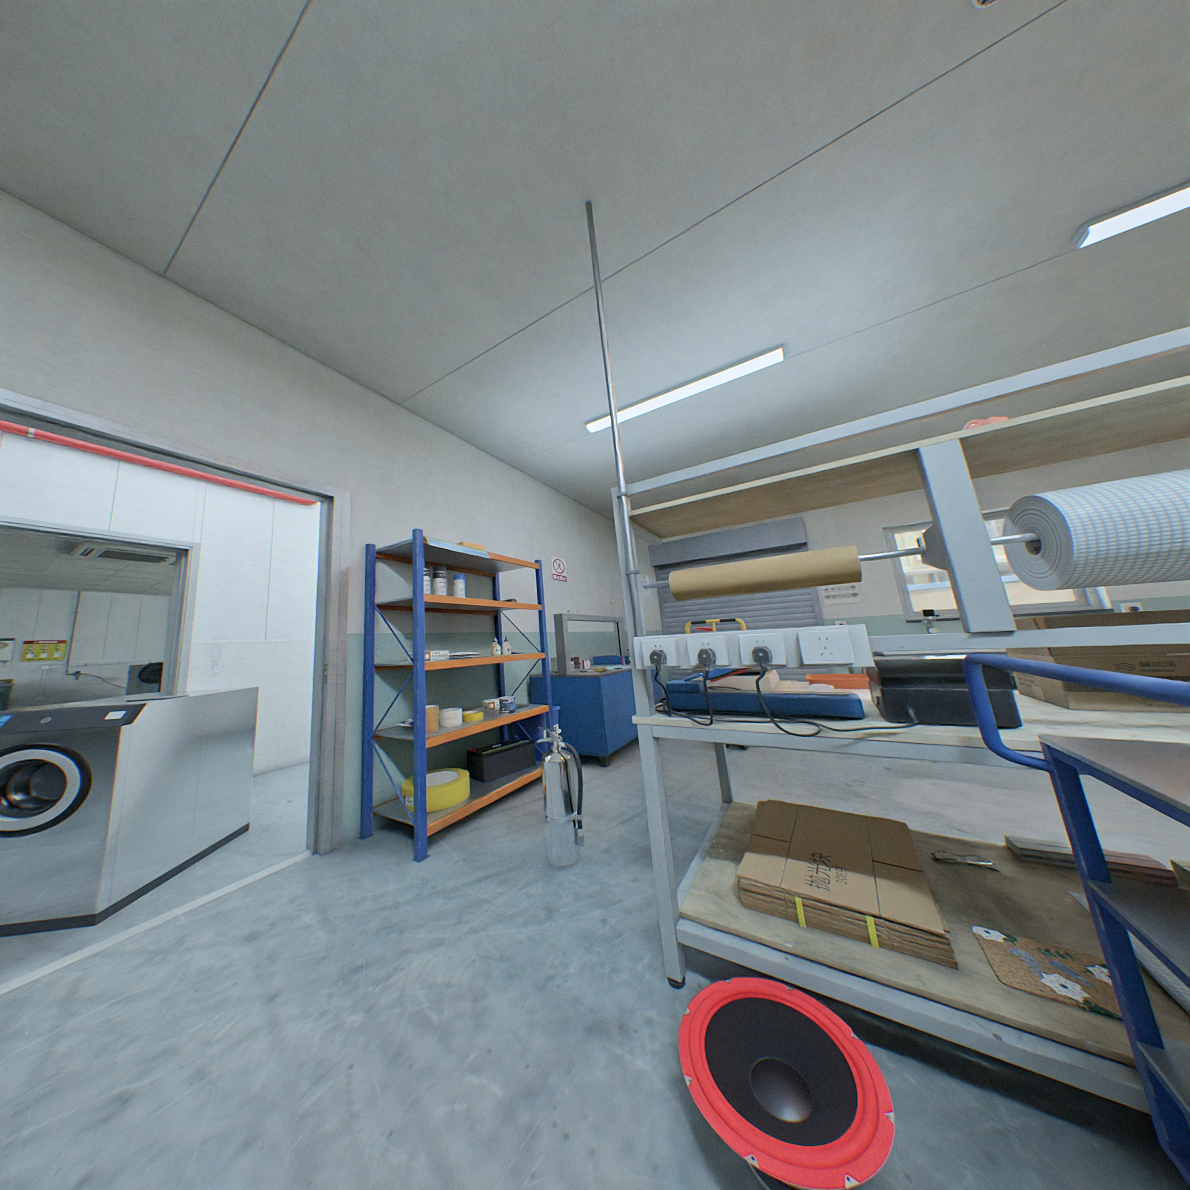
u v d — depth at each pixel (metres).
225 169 1.125
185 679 2.401
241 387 1.582
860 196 1.284
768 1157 0.497
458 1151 0.607
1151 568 0.629
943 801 1.710
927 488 0.747
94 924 1.185
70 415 1.174
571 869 1.347
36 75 0.928
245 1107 0.683
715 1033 0.671
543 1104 0.663
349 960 0.998
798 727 0.801
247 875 1.417
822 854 1.006
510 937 1.048
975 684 0.633
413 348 1.827
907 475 0.887
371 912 1.179
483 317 1.676
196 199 1.194
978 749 0.661
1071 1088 0.646
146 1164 0.612
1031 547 0.778
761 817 1.225
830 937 0.817
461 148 1.106
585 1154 0.596
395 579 2.027
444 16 0.874
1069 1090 0.644
